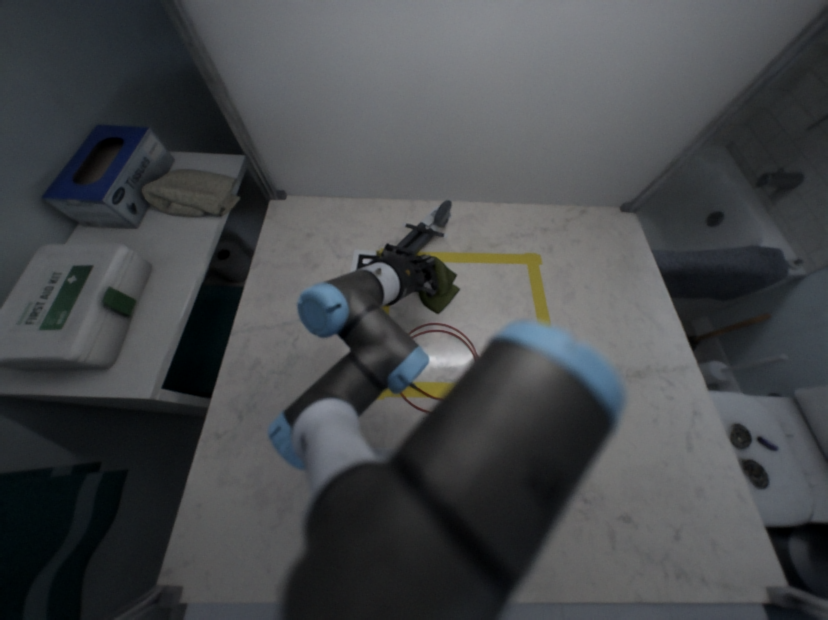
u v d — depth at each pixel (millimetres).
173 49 879
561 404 126
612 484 498
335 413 263
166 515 927
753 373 1301
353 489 147
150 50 803
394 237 706
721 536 472
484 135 596
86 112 652
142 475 834
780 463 886
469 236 716
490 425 124
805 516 833
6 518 486
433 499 112
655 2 412
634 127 577
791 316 1181
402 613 95
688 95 522
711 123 562
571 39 451
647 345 610
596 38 450
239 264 972
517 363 140
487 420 126
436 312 622
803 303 1147
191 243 620
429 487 115
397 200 758
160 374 508
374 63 484
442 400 150
